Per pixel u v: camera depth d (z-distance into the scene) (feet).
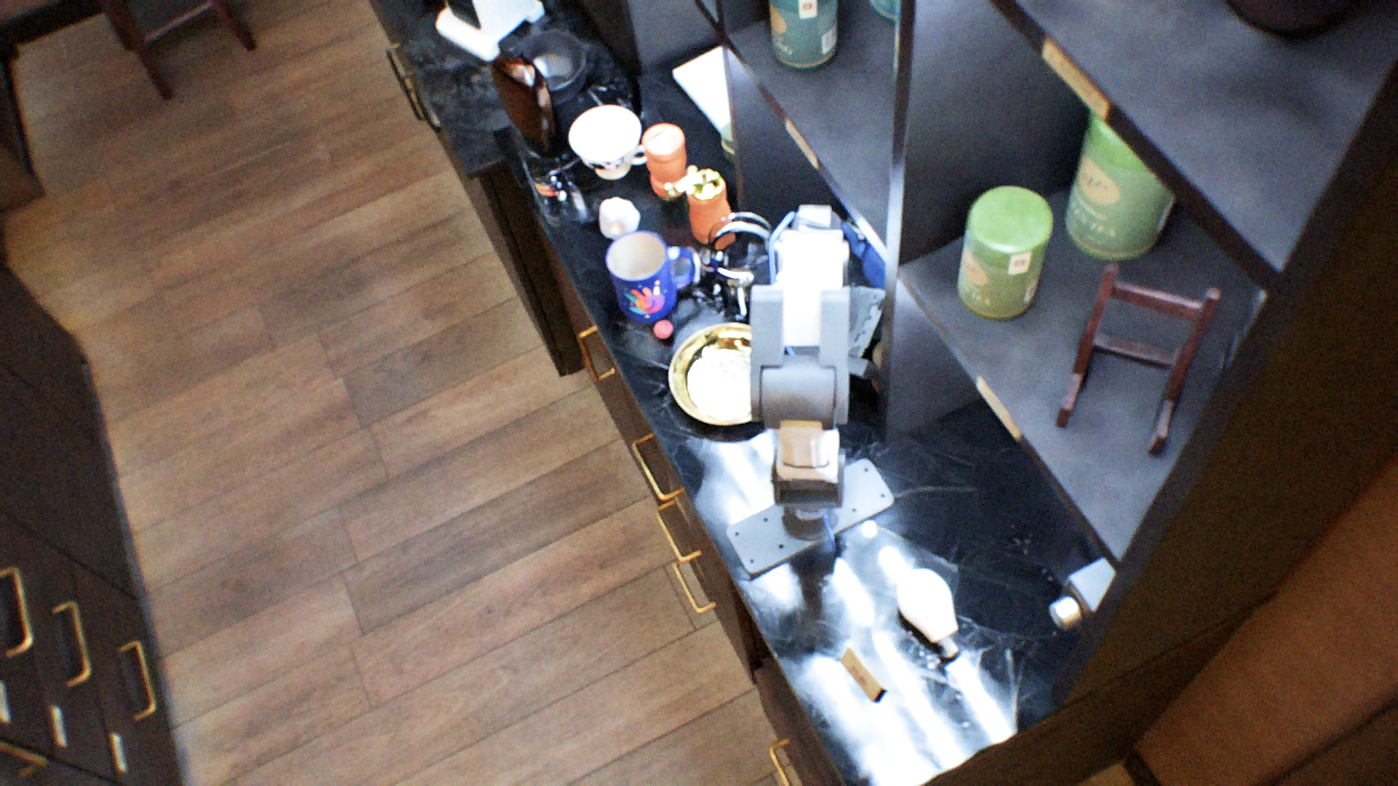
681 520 6.366
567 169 5.827
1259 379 2.232
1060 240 3.766
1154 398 3.451
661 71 6.088
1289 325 2.072
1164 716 5.956
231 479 8.416
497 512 8.042
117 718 6.629
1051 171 3.753
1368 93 2.211
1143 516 3.274
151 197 9.891
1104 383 3.494
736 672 7.297
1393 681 3.968
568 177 5.800
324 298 9.140
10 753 5.219
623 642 7.477
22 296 8.214
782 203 5.372
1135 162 3.311
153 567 8.132
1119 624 3.517
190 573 8.080
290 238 9.489
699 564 6.567
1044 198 3.856
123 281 9.462
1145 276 3.663
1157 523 2.888
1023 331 3.614
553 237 5.622
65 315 9.354
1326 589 4.096
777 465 4.298
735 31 4.400
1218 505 2.887
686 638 7.443
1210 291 3.106
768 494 4.822
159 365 8.999
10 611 6.027
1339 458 3.083
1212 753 5.610
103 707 6.527
